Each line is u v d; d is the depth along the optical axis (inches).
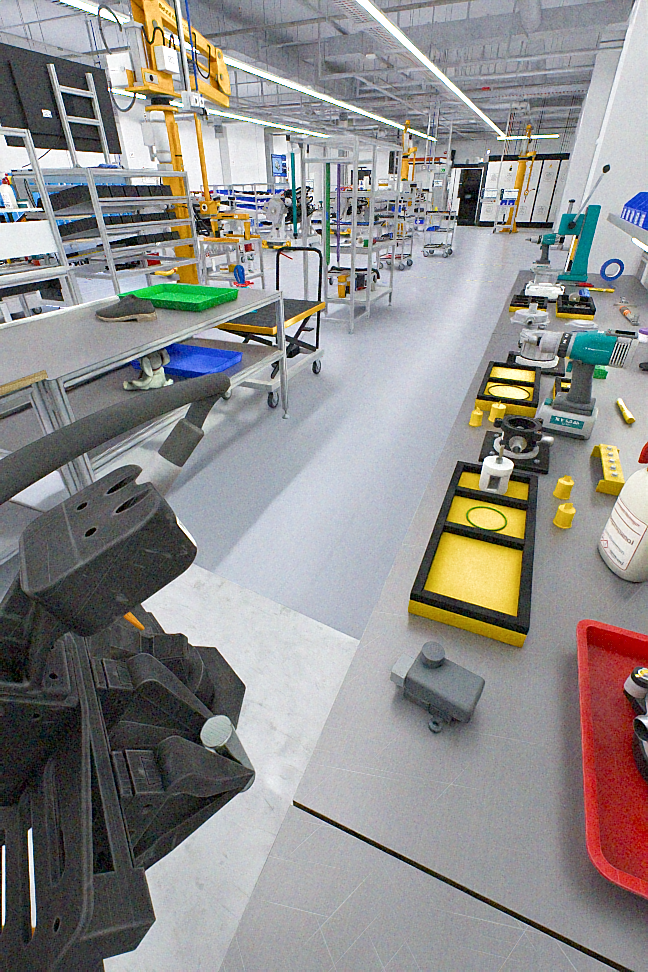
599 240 127.23
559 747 18.58
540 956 13.54
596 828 15.08
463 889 15.07
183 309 92.50
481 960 13.48
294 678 25.88
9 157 478.48
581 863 15.39
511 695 20.49
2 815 6.20
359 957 13.55
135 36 170.81
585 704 18.69
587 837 14.88
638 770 17.74
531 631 23.43
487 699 20.34
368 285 209.09
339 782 17.54
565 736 18.95
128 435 76.75
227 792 8.55
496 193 581.75
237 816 20.21
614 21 302.43
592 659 21.91
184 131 688.99
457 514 30.17
